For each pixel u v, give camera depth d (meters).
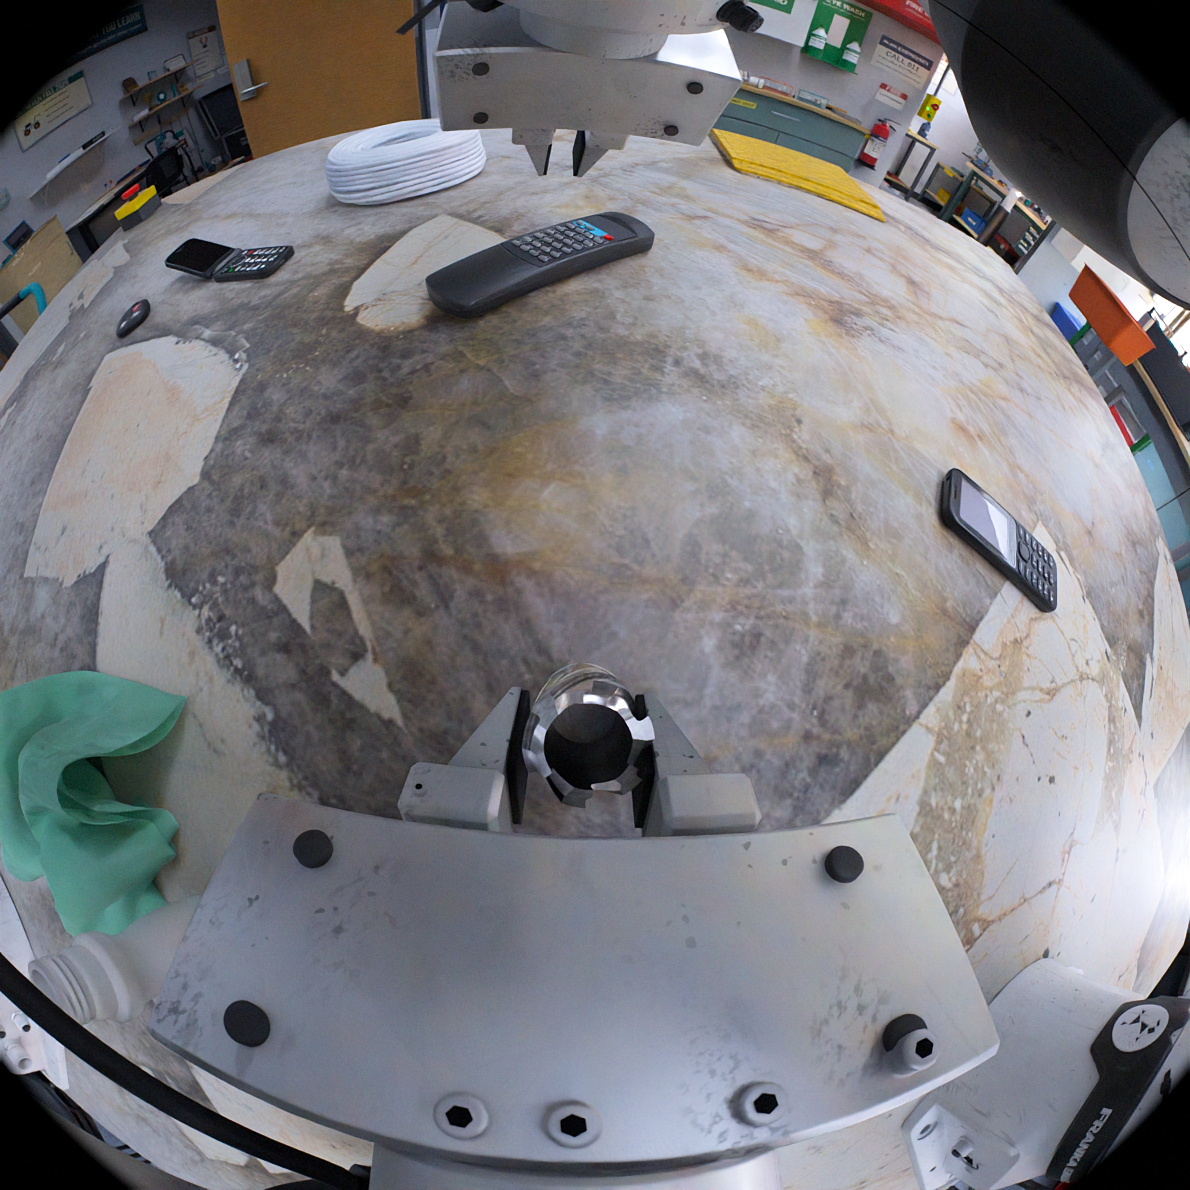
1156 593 0.266
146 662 0.159
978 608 0.217
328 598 0.182
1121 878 0.157
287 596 0.180
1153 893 0.148
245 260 0.260
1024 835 0.171
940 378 0.291
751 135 1.241
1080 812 0.177
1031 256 1.458
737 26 0.054
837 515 0.224
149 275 0.275
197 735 0.153
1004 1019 0.114
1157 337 0.603
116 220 1.404
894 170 2.966
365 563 0.190
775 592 0.205
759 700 0.187
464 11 0.063
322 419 0.214
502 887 0.052
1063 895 0.156
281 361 0.228
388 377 0.227
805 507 0.223
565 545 0.202
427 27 1.001
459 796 0.070
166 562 0.177
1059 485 0.277
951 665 0.202
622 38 0.070
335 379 0.224
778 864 0.056
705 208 0.342
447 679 0.177
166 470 0.195
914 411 0.267
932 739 0.187
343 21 0.613
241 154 2.161
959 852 0.168
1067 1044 0.064
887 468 0.242
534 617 0.190
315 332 0.238
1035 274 1.557
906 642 0.204
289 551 0.188
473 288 0.236
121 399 0.211
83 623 0.157
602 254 0.267
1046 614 0.224
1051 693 0.204
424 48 0.940
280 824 0.053
